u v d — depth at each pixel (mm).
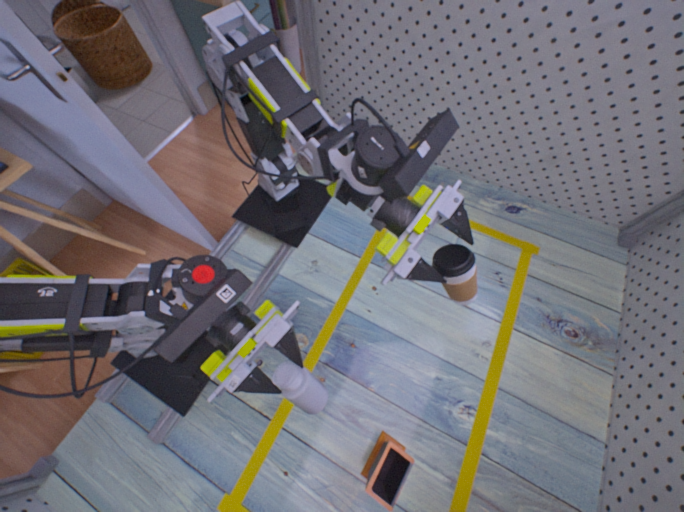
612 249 760
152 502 556
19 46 641
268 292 739
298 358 453
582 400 608
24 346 395
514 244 776
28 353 1390
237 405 626
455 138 803
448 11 578
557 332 671
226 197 1790
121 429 613
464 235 433
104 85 2293
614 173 677
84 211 1685
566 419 593
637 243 736
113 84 2285
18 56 678
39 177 1446
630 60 510
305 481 562
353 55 749
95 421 621
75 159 1371
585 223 798
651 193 673
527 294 714
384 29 662
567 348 655
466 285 439
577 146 668
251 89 417
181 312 320
